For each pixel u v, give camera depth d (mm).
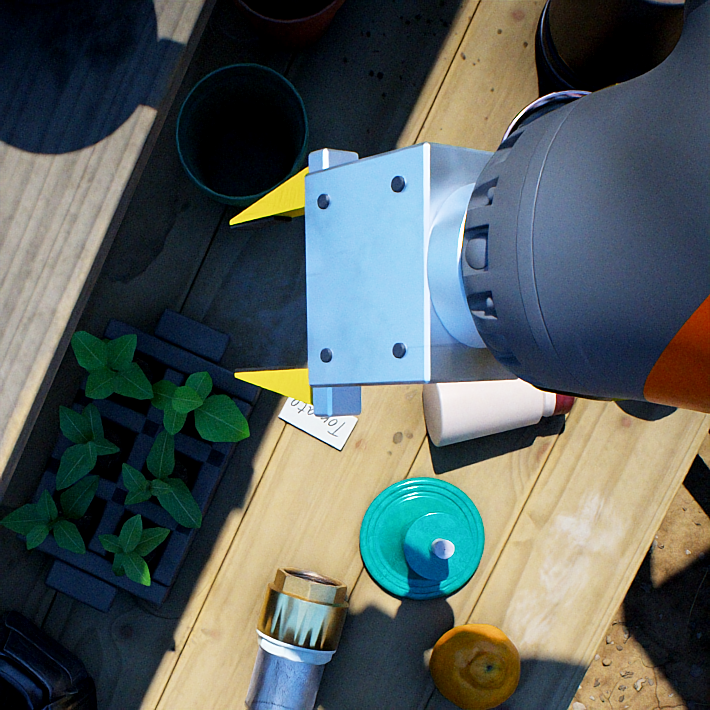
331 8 777
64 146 532
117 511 867
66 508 838
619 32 717
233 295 884
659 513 855
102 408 863
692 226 285
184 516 836
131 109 527
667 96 298
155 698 915
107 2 524
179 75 534
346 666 893
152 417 859
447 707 886
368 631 889
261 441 889
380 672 890
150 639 912
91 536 874
